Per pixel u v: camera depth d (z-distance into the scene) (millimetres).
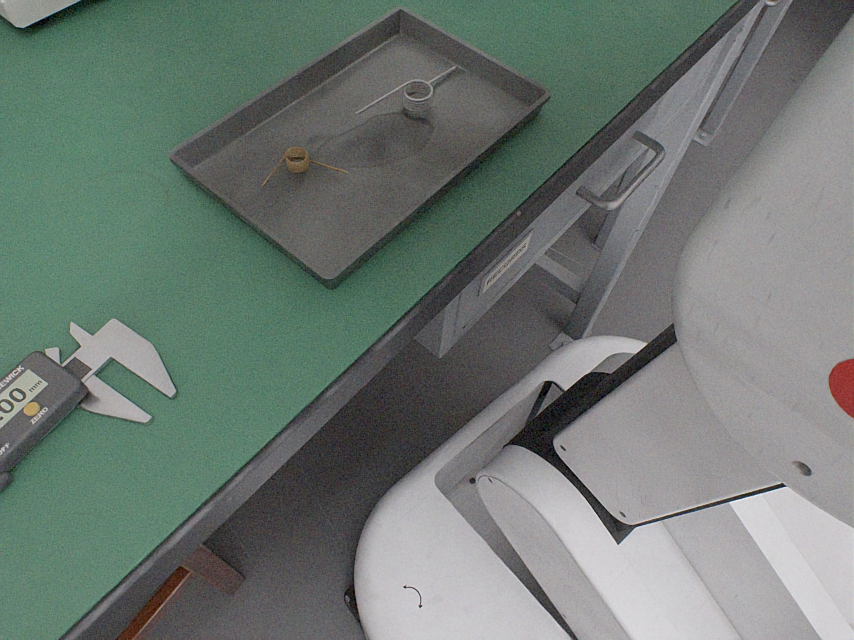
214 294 341
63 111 407
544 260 1195
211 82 428
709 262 220
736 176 199
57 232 357
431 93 409
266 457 300
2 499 280
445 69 443
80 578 265
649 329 1290
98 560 269
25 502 280
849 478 227
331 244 360
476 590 664
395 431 1152
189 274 346
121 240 356
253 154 393
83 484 285
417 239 366
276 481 1095
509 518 597
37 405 286
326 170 389
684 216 1452
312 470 1107
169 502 283
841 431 217
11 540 272
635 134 613
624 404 411
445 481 807
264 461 300
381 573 669
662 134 822
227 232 363
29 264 345
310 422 317
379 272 353
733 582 656
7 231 356
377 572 669
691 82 677
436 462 735
